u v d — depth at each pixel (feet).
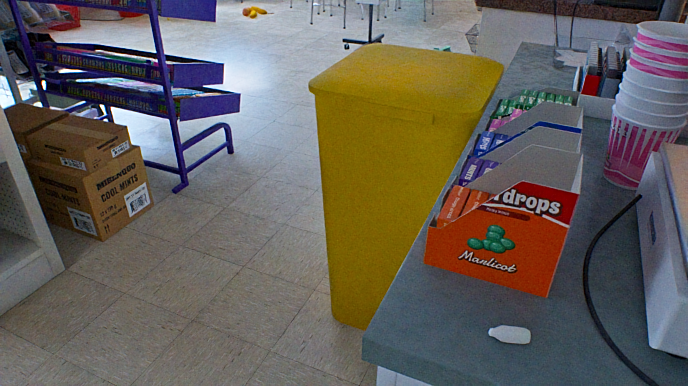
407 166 3.843
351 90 3.690
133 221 6.810
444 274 1.538
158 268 5.984
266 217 6.924
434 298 1.448
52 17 8.246
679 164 1.588
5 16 7.479
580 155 1.444
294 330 5.177
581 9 4.105
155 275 5.876
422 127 3.606
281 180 7.787
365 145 3.903
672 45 1.641
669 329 1.183
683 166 1.577
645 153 1.863
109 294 5.591
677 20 3.560
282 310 5.418
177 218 6.882
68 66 7.484
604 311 1.405
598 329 1.341
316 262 6.112
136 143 8.856
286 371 4.736
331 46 14.252
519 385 1.194
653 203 1.567
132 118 9.801
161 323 5.233
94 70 7.287
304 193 7.467
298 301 5.538
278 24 16.473
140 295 5.586
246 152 8.586
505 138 2.024
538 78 3.127
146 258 6.140
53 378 4.616
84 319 5.261
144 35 15.239
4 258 5.399
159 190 7.504
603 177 2.062
